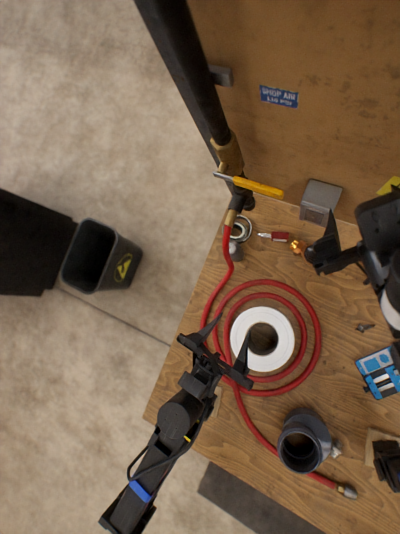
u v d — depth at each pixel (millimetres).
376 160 419
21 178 2253
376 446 704
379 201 295
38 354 2056
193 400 550
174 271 1847
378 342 752
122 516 603
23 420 2036
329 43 274
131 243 1748
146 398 1815
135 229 1949
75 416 1933
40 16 2358
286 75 333
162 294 1854
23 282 1810
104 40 2170
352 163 451
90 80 2169
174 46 280
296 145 467
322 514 748
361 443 740
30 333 2091
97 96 2139
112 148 2060
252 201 716
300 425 687
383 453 613
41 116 2261
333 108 353
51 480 1933
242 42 313
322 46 280
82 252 1701
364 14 239
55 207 2141
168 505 1716
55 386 1995
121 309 1919
